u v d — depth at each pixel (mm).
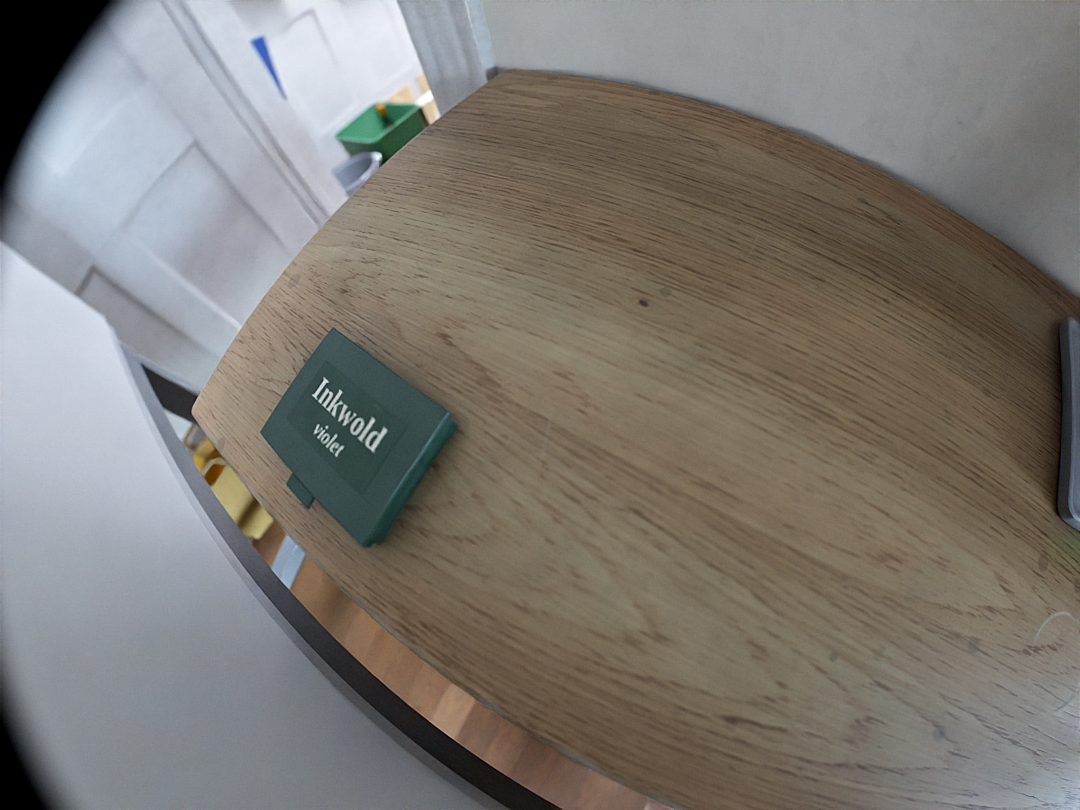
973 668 168
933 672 169
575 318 223
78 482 105
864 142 279
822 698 167
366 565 182
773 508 193
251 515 943
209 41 376
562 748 161
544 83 307
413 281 233
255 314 231
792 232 245
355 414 188
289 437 185
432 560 184
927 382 214
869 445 203
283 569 774
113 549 106
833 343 220
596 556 186
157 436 237
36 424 88
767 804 152
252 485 193
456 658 171
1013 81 164
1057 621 172
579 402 208
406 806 132
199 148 519
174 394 406
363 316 226
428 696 905
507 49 324
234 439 201
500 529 189
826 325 223
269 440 184
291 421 187
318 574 986
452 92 386
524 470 198
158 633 101
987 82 177
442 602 179
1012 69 158
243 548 249
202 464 843
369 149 1262
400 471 180
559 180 258
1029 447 204
